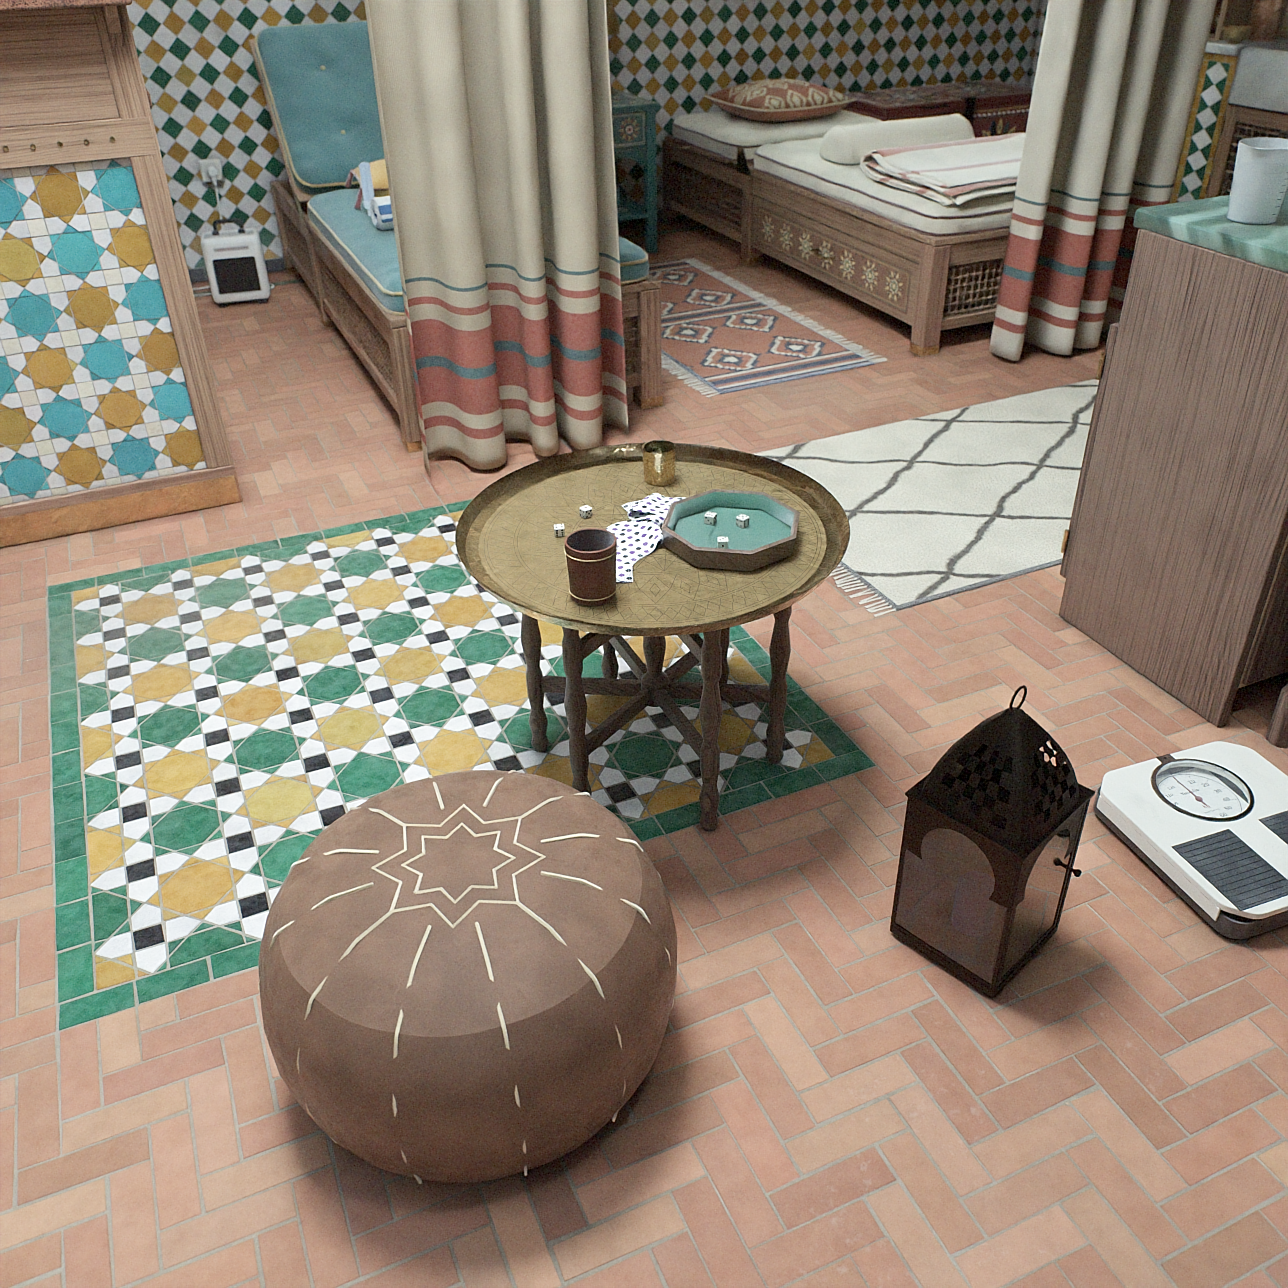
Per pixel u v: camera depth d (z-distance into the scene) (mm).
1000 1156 1379
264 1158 1394
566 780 1969
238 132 4303
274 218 4500
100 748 2065
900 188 3662
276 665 2275
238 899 1753
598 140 2803
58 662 2297
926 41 5253
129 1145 1412
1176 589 2066
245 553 2659
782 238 4272
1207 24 3237
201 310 4193
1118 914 1695
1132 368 2037
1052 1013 1551
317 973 1262
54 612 2456
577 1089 1260
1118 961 1622
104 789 1971
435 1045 1204
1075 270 3461
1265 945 1642
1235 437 1874
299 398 3456
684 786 1951
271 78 3905
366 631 2375
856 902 1724
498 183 2770
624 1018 1289
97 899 1756
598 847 1395
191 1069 1501
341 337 3917
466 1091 1211
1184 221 1871
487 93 2665
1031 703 2127
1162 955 1630
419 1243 1304
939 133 4059
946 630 2340
